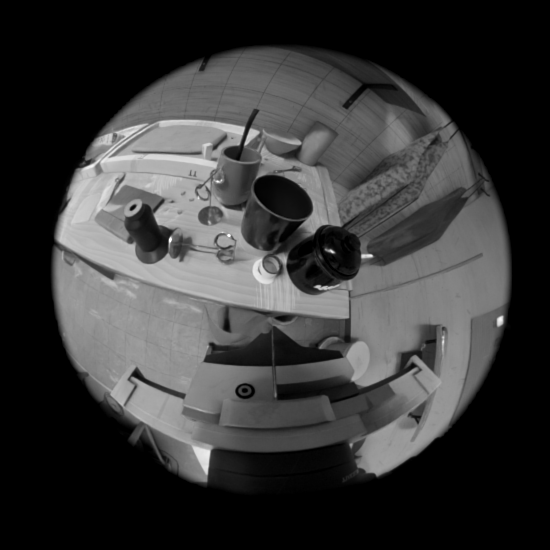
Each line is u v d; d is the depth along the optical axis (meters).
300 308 0.249
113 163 0.112
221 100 0.233
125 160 0.128
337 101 0.230
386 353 0.825
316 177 0.435
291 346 0.084
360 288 1.281
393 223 0.758
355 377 0.752
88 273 0.454
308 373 0.057
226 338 0.281
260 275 0.229
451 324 0.423
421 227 0.534
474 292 0.300
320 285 0.211
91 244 0.104
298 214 0.209
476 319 0.241
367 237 0.950
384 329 0.923
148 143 0.165
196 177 0.236
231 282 0.216
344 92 0.183
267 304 0.228
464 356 0.239
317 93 0.214
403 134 0.251
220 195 0.213
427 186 0.418
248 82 0.173
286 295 0.246
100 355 0.342
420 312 0.677
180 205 0.215
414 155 0.250
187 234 0.208
